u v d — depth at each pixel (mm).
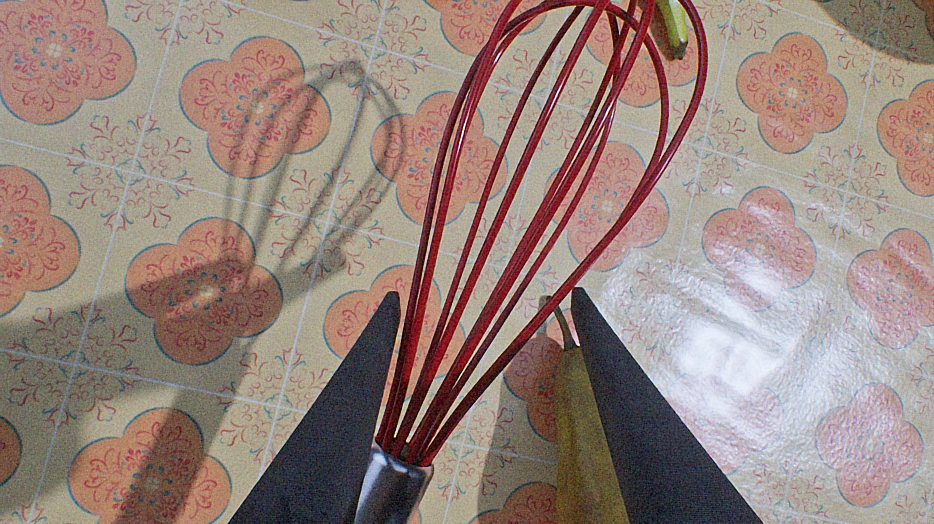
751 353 320
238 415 275
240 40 281
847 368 329
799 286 326
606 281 308
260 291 279
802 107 330
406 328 161
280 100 283
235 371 276
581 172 307
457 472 291
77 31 269
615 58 186
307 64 286
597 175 309
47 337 263
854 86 336
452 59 298
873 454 330
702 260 317
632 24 171
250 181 280
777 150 327
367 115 290
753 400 319
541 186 303
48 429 262
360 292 286
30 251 263
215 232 276
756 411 319
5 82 263
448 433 161
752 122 325
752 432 319
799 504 322
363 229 288
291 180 283
